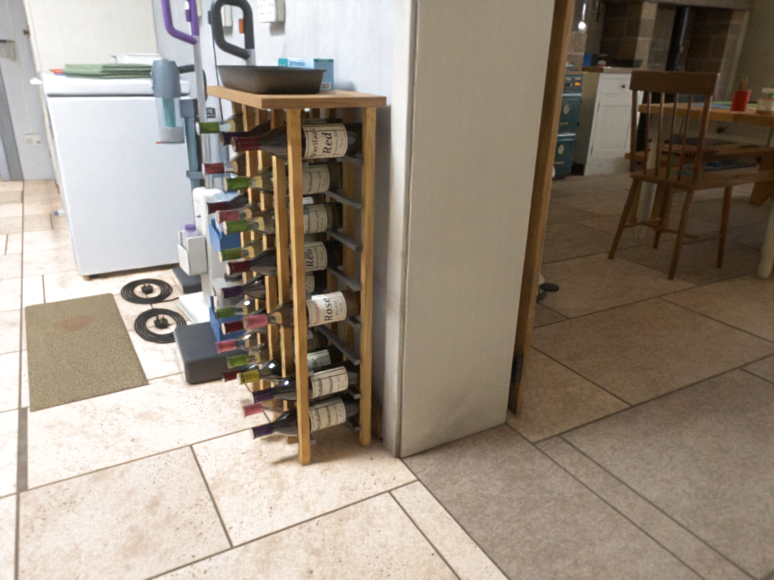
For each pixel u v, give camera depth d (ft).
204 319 7.216
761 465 5.066
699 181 9.052
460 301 4.767
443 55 3.950
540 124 4.746
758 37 21.305
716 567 4.033
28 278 8.764
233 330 5.096
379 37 4.240
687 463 5.067
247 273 5.514
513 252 4.873
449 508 4.495
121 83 8.034
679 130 10.332
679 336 7.400
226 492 4.606
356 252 5.147
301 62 4.647
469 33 3.991
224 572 3.900
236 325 5.099
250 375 4.944
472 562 4.021
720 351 7.041
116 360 6.469
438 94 4.031
